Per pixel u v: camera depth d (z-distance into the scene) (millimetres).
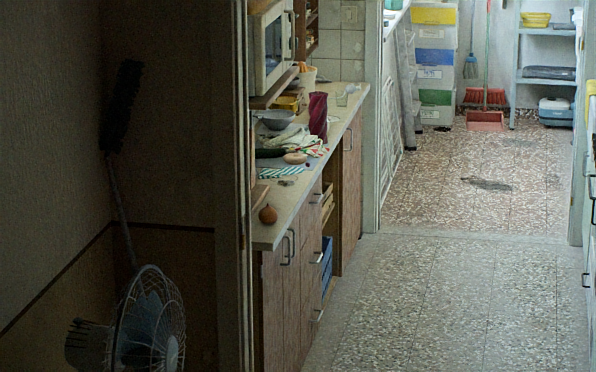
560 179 6909
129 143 3153
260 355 3751
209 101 3067
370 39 5767
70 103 2898
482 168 7121
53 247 2845
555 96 8083
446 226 6186
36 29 2665
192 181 3150
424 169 7112
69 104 2892
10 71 2544
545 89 8082
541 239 5988
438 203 6529
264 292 3696
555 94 8079
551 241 5960
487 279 5512
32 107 2673
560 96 8076
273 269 3810
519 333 4957
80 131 2976
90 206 3078
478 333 4964
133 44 3059
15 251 2627
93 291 3135
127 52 3070
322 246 5218
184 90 3071
